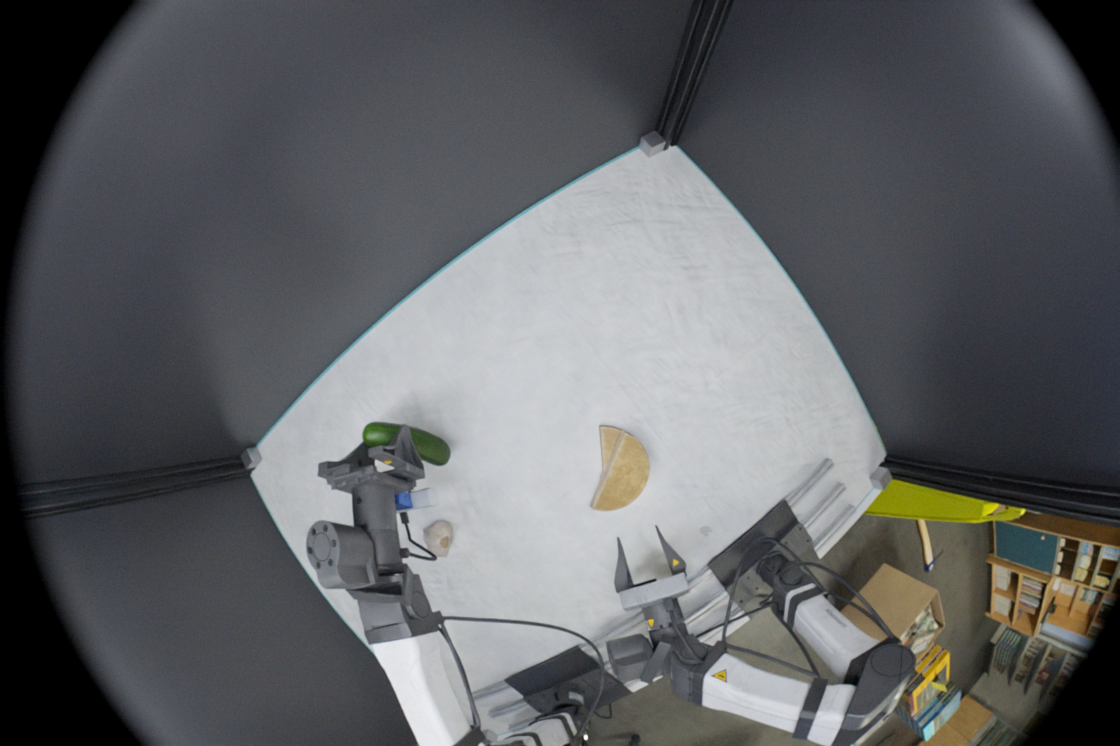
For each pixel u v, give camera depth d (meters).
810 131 0.358
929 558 1.252
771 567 0.515
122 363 0.159
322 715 0.304
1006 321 0.219
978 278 0.241
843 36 0.201
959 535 1.298
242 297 0.294
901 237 0.334
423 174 0.375
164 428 0.280
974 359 0.296
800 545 0.553
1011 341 0.220
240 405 0.436
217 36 0.064
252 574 0.416
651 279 0.620
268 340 0.393
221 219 0.197
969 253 0.239
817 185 0.419
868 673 0.187
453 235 0.546
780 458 0.601
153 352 0.203
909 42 0.138
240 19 0.068
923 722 0.616
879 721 0.142
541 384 0.603
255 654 0.291
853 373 0.602
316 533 0.263
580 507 0.589
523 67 0.305
